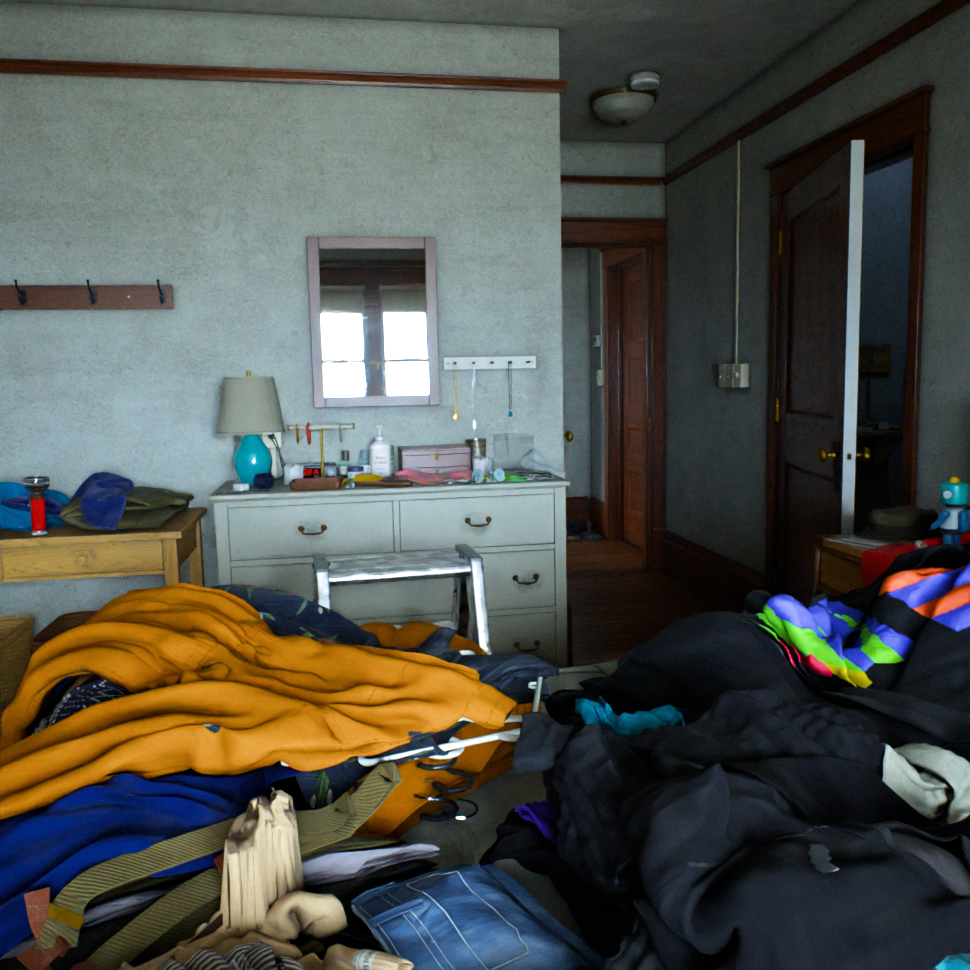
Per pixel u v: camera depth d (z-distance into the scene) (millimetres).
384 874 955
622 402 6381
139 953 785
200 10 3176
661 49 3654
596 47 3616
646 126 4780
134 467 3323
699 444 4826
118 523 2810
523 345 3529
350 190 3346
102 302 3220
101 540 2769
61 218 3182
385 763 977
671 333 5162
